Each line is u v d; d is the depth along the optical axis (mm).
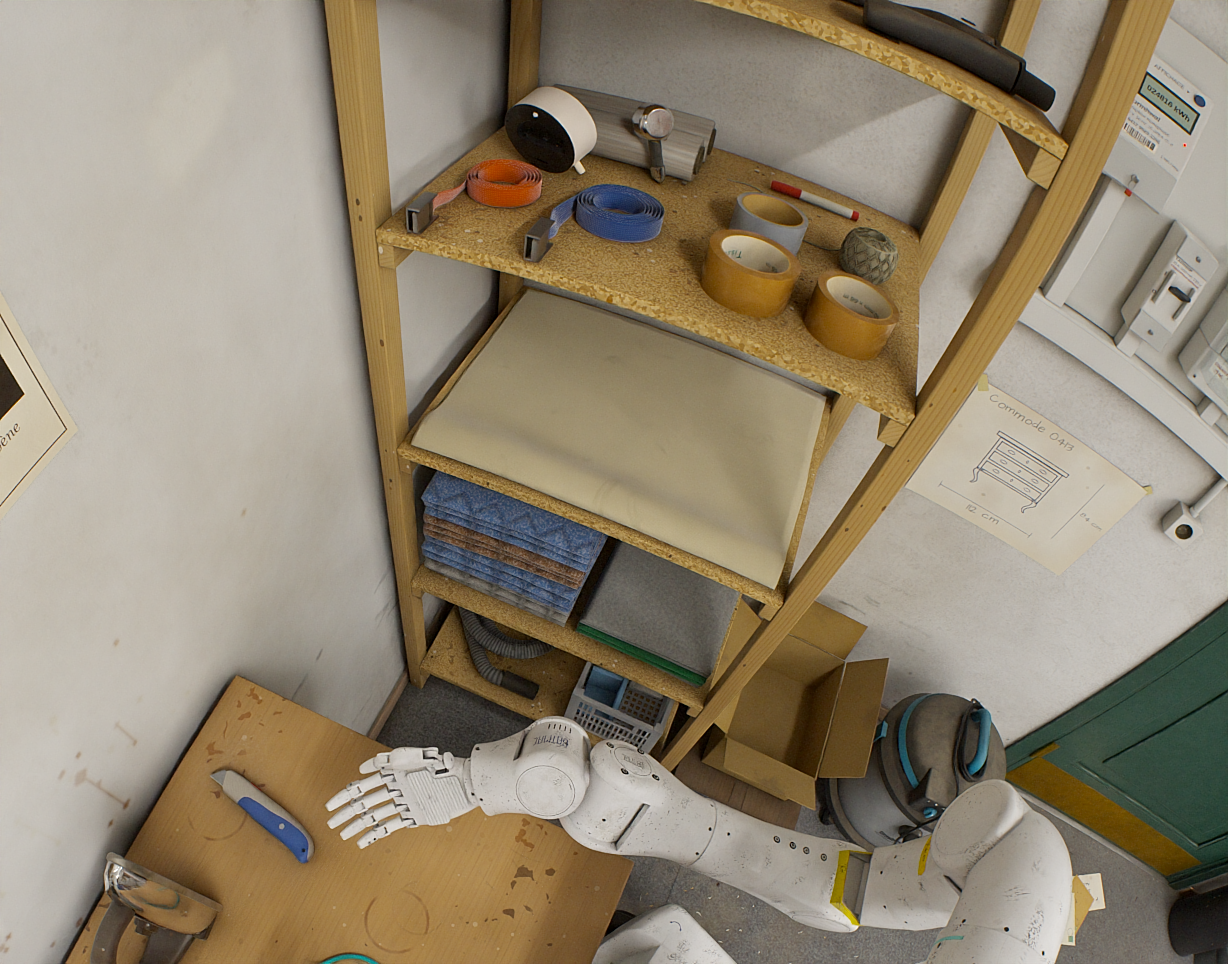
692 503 994
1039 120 286
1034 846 429
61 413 508
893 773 1409
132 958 827
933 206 687
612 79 781
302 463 919
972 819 497
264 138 531
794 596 915
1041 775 1630
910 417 592
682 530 959
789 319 637
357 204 671
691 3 612
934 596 1369
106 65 341
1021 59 320
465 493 1167
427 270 964
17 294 407
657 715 1691
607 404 1077
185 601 812
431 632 1899
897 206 744
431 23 614
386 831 817
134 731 824
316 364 830
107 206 432
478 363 1118
